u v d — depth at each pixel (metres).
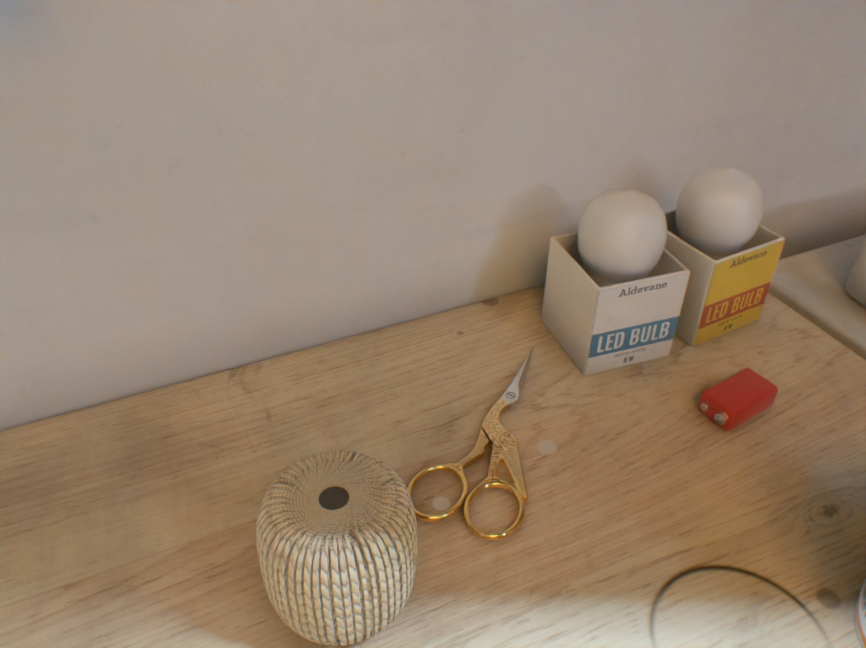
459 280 0.581
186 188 0.447
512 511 0.432
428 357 0.542
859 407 0.505
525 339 0.560
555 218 0.589
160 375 0.512
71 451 0.465
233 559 0.405
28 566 0.400
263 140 0.451
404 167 0.504
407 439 0.477
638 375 0.529
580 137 0.555
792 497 0.443
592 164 0.574
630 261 0.489
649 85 0.556
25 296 0.441
